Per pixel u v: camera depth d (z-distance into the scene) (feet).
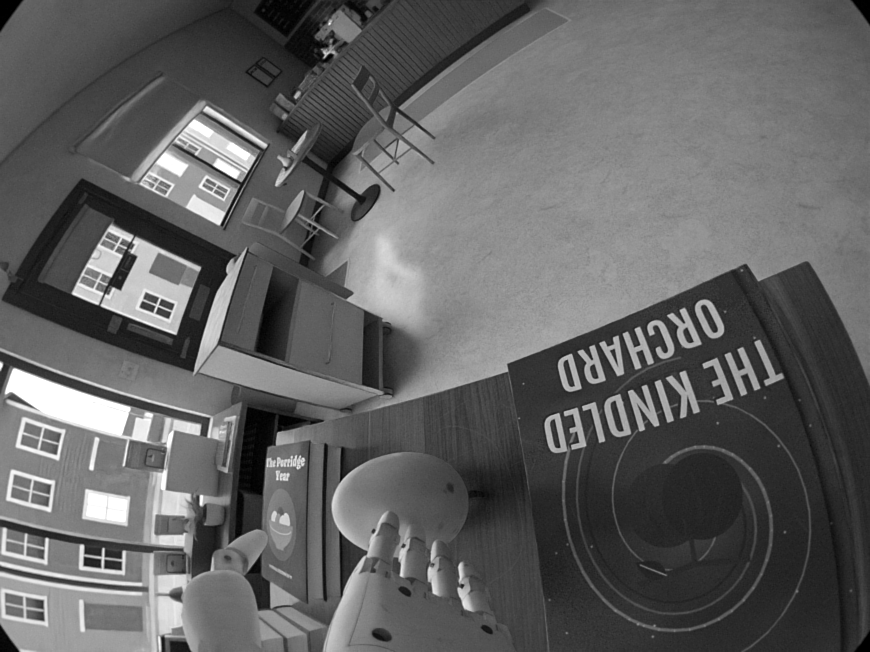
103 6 2.968
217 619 0.188
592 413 0.513
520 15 7.409
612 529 0.416
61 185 4.095
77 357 4.060
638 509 0.403
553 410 0.563
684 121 3.186
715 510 0.326
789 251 2.051
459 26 7.765
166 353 5.682
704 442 0.374
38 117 3.279
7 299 2.933
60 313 3.884
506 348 4.030
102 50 4.120
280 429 5.874
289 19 11.060
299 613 1.304
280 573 1.239
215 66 8.585
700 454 0.372
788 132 2.138
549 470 0.525
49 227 3.820
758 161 2.404
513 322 4.095
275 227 9.356
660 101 3.514
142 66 6.022
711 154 2.845
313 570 1.169
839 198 1.672
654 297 2.976
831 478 0.222
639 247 3.248
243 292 3.526
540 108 5.219
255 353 3.370
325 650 0.212
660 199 3.209
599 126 4.159
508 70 6.522
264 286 3.813
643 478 0.417
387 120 6.120
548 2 6.786
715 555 0.298
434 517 0.696
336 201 10.500
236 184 8.858
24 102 2.557
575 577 0.418
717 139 2.814
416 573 0.421
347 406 5.560
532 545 0.815
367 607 0.260
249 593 0.245
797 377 0.302
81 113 4.445
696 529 0.333
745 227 2.430
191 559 3.746
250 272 3.701
